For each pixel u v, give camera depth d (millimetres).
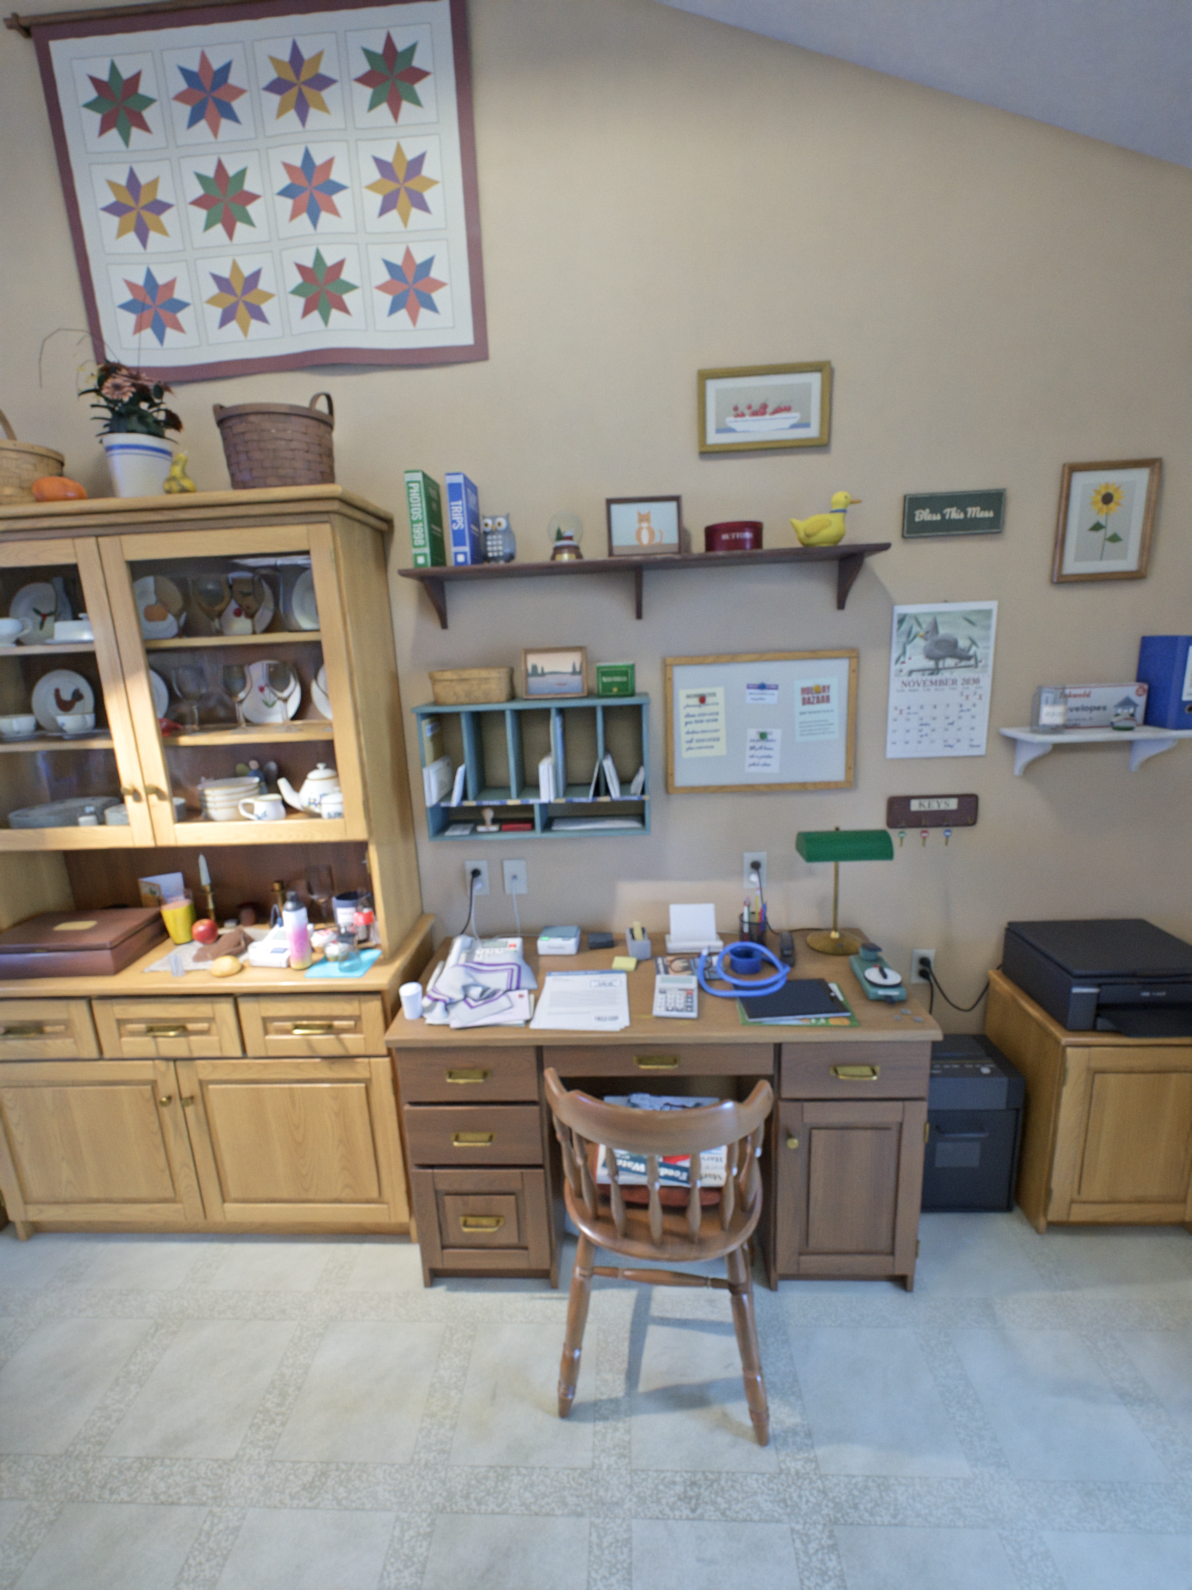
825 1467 1380
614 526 1790
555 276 1754
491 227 1737
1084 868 2028
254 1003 1772
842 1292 1742
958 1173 1932
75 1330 1738
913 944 2108
